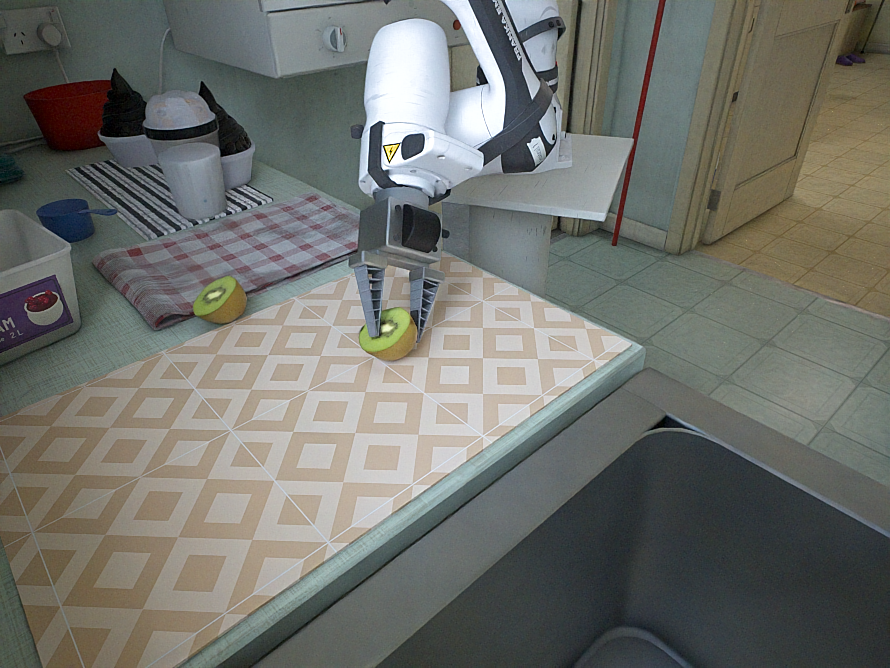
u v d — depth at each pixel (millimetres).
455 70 2982
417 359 576
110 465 471
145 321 651
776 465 458
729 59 2232
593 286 2456
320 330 622
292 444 485
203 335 620
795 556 465
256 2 1000
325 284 702
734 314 2258
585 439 486
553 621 514
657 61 2396
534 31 790
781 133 2753
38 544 412
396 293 680
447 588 380
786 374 1956
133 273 710
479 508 432
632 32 2426
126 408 527
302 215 866
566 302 2359
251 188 967
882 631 433
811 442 1702
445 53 602
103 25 1262
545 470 460
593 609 577
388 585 383
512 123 601
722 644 557
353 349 592
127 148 1038
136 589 382
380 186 567
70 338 627
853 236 2775
